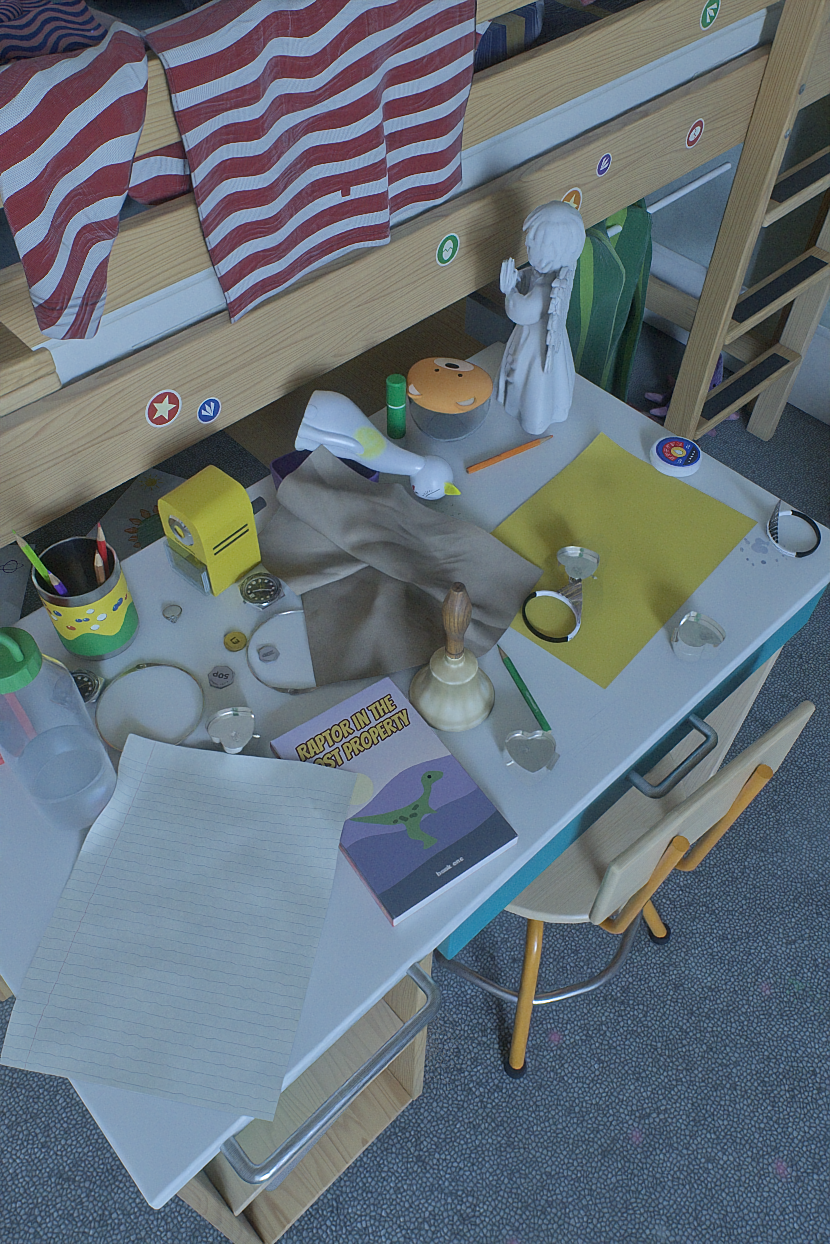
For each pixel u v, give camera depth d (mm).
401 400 1075
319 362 1099
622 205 1337
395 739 870
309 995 747
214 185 862
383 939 774
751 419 2210
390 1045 731
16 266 803
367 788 839
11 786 854
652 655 951
